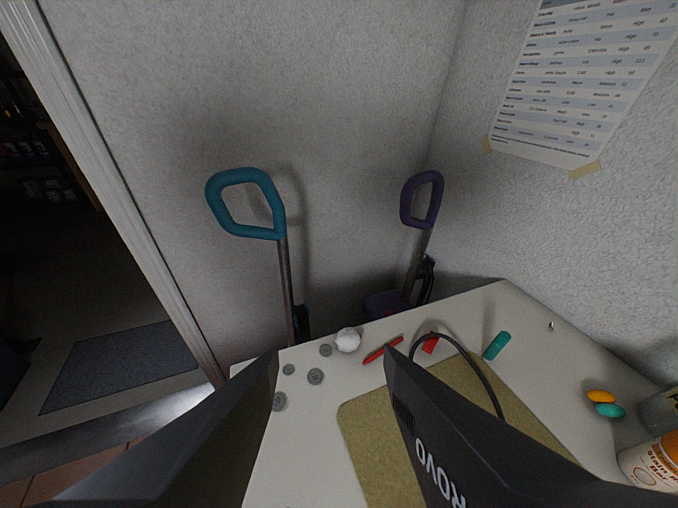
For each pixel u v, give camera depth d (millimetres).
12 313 1482
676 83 293
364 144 622
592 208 394
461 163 610
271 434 289
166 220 548
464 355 376
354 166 648
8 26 314
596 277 406
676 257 321
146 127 440
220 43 411
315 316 978
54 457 929
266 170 568
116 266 1898
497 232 558
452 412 53
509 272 550
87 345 1330
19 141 2181
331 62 489
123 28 360
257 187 583
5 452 931
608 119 355
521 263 520
